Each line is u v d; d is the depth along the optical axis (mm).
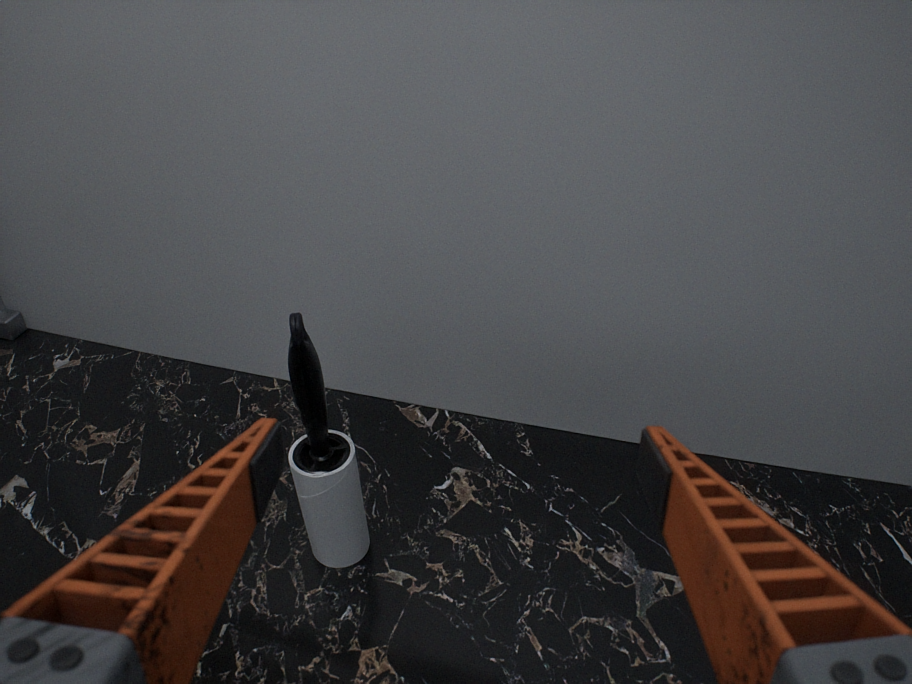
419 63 438
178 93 501
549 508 521
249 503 132
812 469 541
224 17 453
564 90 422
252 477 132
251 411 620
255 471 133
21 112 555
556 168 456
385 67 446
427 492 537
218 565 113
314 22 439
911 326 442
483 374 582
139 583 96
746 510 115
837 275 439
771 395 511
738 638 93
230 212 556
